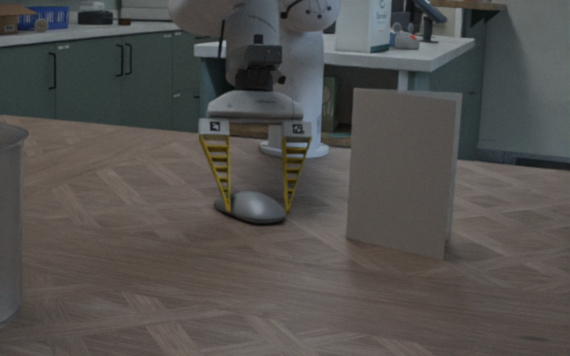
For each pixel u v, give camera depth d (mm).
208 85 2523
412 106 836
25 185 1098
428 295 743
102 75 3825
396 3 3479
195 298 718
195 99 4916
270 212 953
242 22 1035
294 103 1020
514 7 5076
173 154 1343
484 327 669
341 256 850
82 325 646
